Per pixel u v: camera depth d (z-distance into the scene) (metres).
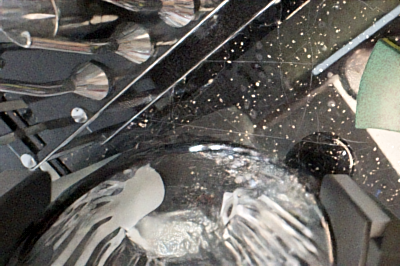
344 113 0.310
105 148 0.351
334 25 0.291
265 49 0.304
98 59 0.252
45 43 0.192
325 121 0.315
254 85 0.314
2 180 0.076
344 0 0.285
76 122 0.269
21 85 0.210
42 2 0.231
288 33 0.298
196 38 0.305
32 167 0.285
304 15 0.292
